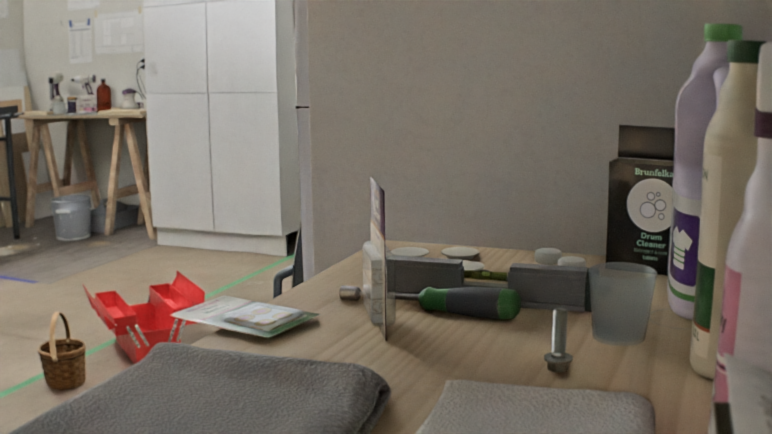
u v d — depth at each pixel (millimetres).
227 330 771
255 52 4266
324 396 565
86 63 5482
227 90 4368
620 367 660
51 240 4897
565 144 1284
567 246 1312
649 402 538
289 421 525
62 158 5709
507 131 1316
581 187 1287
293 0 1486
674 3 1182
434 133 1362
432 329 770
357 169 1424
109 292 3075
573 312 809
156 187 4655
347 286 864
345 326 782
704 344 617
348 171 1431
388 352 711
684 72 1195
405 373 662
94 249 4651
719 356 494
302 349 720
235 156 4420
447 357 696
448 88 1339
